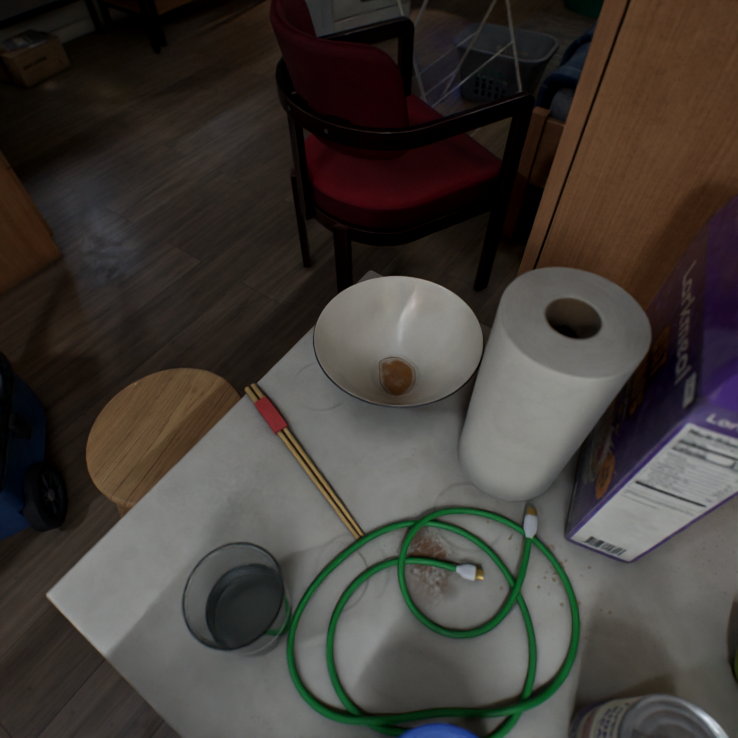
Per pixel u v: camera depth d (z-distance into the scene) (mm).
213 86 2636
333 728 417
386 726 413
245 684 436
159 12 2845
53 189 2113
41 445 1284
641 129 449
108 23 3075
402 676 438
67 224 1975
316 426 586
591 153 489
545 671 439
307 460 555
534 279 400
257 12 3218
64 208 2036
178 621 466
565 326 413
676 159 449
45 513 1175
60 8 2888
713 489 349
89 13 2981
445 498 533
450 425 585
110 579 488
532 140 1587
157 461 882
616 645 451
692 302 363
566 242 571
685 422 312
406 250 1865
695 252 395
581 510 472
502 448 455
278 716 422
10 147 2309
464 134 1491
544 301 386
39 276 1803
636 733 327
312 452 566
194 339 1623
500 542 505
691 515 384
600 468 454
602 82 442
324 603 474
